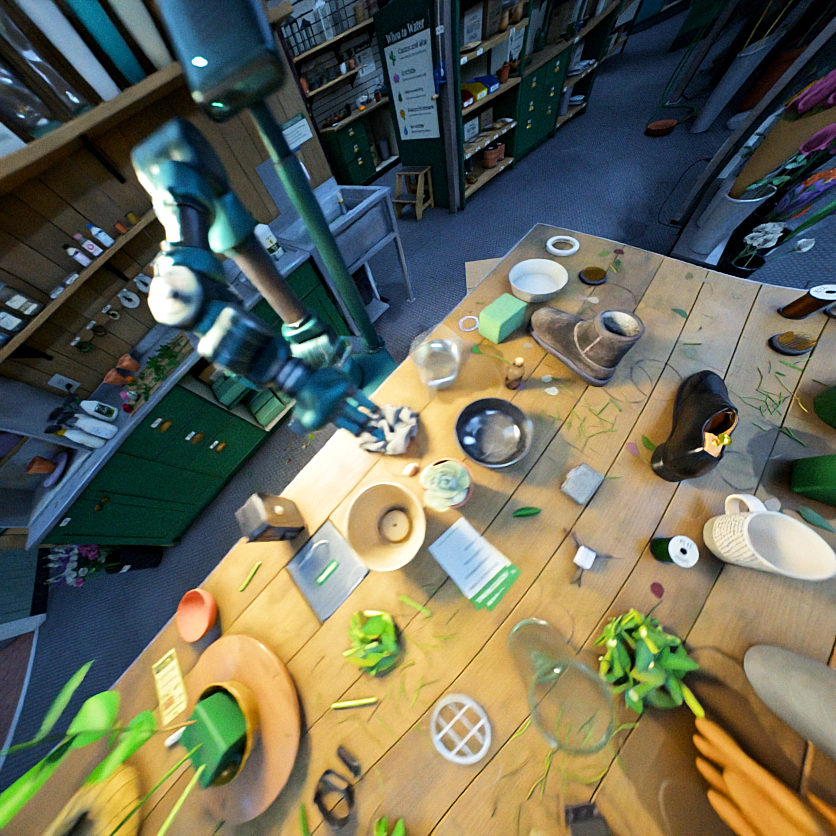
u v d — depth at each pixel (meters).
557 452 0.501
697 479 0.400
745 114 2.042
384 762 0.357
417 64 1.662
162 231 1.138
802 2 2.549
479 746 0.336
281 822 0.350
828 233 1.316
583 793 0.280
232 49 0.246
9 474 1.034
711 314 0.512
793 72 1.091
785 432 0.376
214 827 0.370
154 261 1.174
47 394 1.087
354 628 0.453
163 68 0.743
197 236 0.295
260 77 0.270
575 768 0.293
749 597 0.311
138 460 1.206
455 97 1.711
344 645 0.459
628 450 0.459
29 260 0.855
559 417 0.529
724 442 0.310
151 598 1.618
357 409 0.347
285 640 0.491
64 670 1.557
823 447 0.354
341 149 3.015
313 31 2.369
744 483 0.370
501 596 0.425
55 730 1.377
